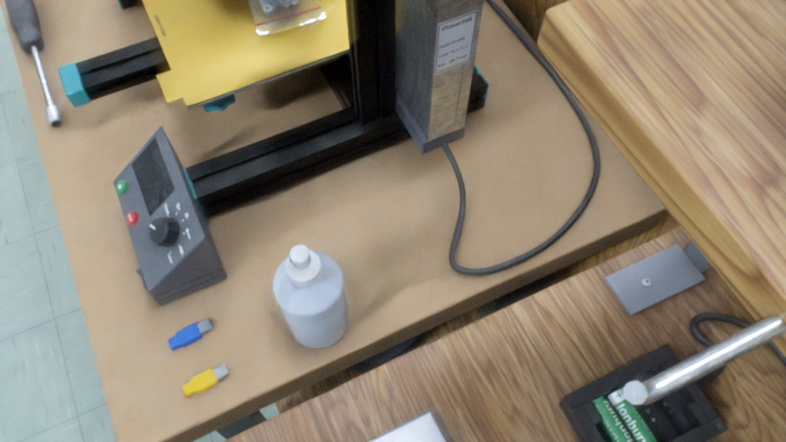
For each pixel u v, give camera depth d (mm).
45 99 774
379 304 654
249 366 626
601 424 519
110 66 725
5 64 1775
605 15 236
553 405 544
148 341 640
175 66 678
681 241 616
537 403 545
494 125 759
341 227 697
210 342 638
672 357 536
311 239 691
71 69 715
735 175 203
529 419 539
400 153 743
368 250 683
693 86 220
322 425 539
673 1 239
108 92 723
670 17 235
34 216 1545
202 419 603
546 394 549
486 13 846
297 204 712
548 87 785
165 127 766
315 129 699
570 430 534
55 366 1370
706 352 187
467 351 567
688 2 239
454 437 533
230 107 779
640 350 566
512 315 583
